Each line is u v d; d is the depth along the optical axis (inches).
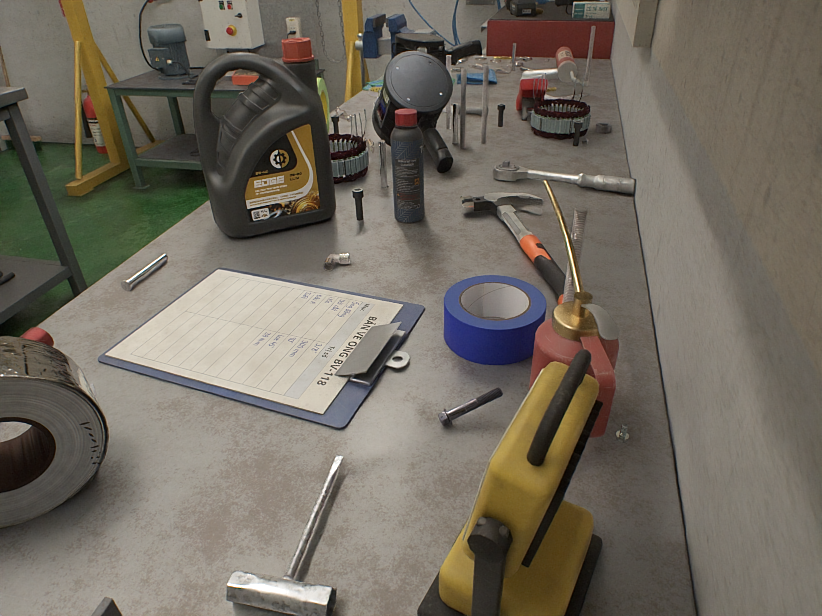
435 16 128.02
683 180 24.69
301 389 23.58
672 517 18.22
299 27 127.06
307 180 35.38
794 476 11.16
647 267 31.41
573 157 46.99
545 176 41.84
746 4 18.04
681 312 22.30
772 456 12.30
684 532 17.84
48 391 17.23
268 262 33.21
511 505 11.81
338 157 42.22
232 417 22.58
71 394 17.70
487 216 37.72
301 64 33.48
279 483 19.80
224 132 33.46
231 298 29.64
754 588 12.33
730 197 17.60
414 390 23.65
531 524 11.87
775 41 15.03
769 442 12.55
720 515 15.09
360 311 28.32
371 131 54.53
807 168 12.22
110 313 29.11
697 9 25.60
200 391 23.92
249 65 32.53
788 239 12.83
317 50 129.88
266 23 129.36
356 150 45.72
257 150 33.15
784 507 11.42
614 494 19.04
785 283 12.72
